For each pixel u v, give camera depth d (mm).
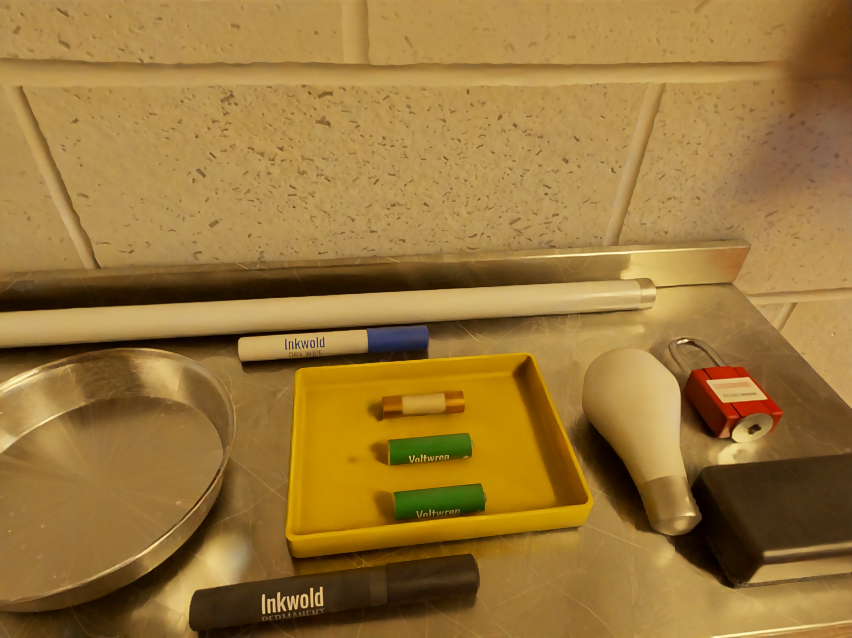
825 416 378
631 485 330
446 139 384
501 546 298
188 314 396
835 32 376
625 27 354
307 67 343
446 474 326
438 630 265
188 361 336
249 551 290
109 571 238
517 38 349
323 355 396
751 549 268
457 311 421
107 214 385
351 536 279
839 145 432
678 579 288
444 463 332
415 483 321
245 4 318
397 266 431
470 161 397
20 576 265
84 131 349
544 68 363
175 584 276
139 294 415
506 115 379
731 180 438
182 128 356
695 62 375
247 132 363
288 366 393
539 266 450
